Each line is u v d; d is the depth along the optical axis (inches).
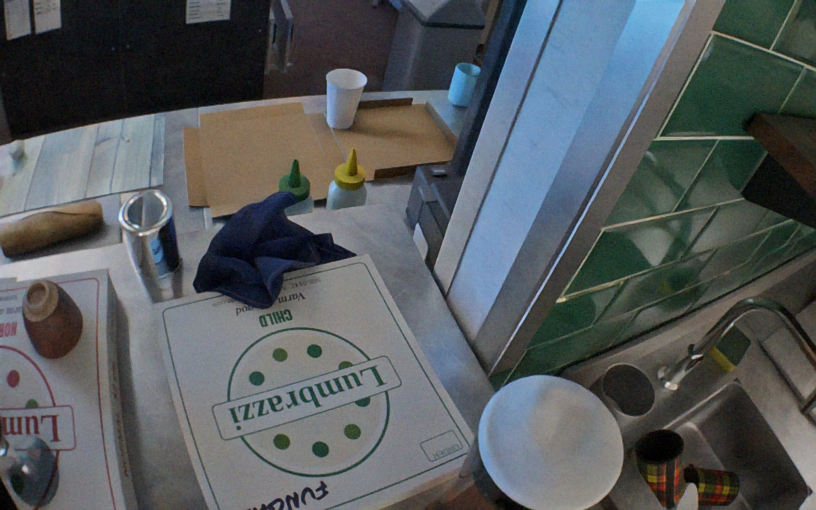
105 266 18.34
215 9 69.57
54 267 16.88
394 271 24.20
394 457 15.89
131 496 11.66
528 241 17.74
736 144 17.61
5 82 49.71
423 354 19.39
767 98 16.24
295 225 23.45
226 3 69.96
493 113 18.39
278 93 104.13
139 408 14.77
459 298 23.18
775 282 44.24
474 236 21.17
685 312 33.35
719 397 35.44
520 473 8.66
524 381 10.33
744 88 14.85
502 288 19.64
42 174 26.84
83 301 15.08
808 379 35.57
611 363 29.95
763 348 37.73
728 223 23.80
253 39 78.06
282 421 15.44
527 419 9.43
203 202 31.18
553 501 8.42
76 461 10.71
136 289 18.33
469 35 100.51
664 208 18.32
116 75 66.06
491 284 20.56
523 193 17.79
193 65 74.70
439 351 21.71
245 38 77.01
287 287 19.55
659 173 16.12
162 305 16.70
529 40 15.93
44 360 12.48
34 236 21.44
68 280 15.32
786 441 30.79
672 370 31.33
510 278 19.06
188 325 16.61
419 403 17.77
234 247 19.46
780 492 30.30
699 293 31.12
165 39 67.76
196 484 13.76
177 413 14.00
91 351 13.89
